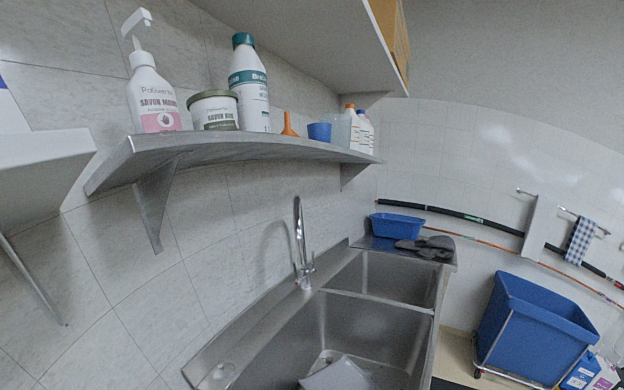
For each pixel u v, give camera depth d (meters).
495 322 1.404
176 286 0.414
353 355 1.052
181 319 0.462
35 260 0.121
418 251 1.219
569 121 0.442
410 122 0.882
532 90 0.416
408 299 1.330
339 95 0.508
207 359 0.560
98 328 0.268
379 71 0.319
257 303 0.688
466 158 0.958
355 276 1.211
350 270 1.113
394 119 0.895
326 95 0.462
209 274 0.492
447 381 1.733
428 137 0.934
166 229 0.326
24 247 0.101
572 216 0.871
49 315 0.168
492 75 0.444
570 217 0.885
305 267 0.803
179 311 0.448
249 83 0.179
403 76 0.358
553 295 1.337
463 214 1.249
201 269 0.462
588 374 1.331
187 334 0.495
